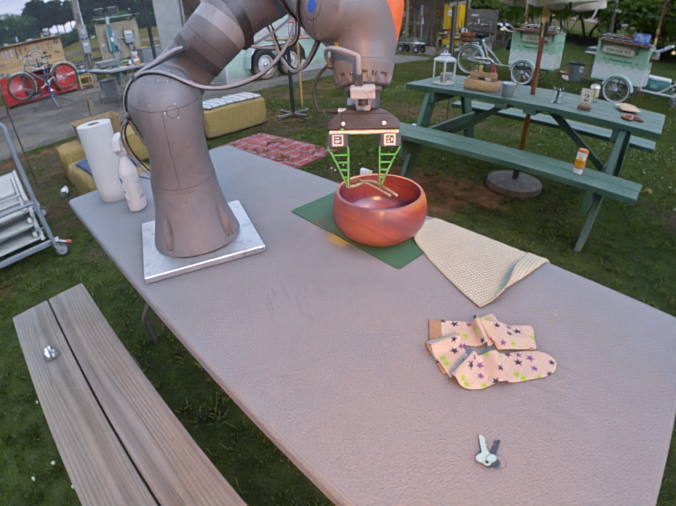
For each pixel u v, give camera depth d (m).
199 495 0.738
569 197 2.782
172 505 0.719
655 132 1.804
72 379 0.996
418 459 0.511
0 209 2.137
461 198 2.805
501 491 0.461
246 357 0.684
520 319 0.727
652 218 2.480
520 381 0.604
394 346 0.690
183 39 0.757
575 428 0.524
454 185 3.008
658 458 0.462
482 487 0.469
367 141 4.024
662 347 0.632
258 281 0.871
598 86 2.314
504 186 2.844
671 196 2.765
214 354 0.692
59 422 0.878
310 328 0.739
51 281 2.146
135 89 0.738
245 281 0.873
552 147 3.737
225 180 1.388
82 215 1.224
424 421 0.560
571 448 0.498
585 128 2.816
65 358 1.062
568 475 0.466
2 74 8.527
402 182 1.031
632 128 1.889
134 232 1.097
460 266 0.878
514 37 6.783
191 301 0.822
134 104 0.743
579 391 0.577
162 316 0.798
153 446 0.832
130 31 11.643
